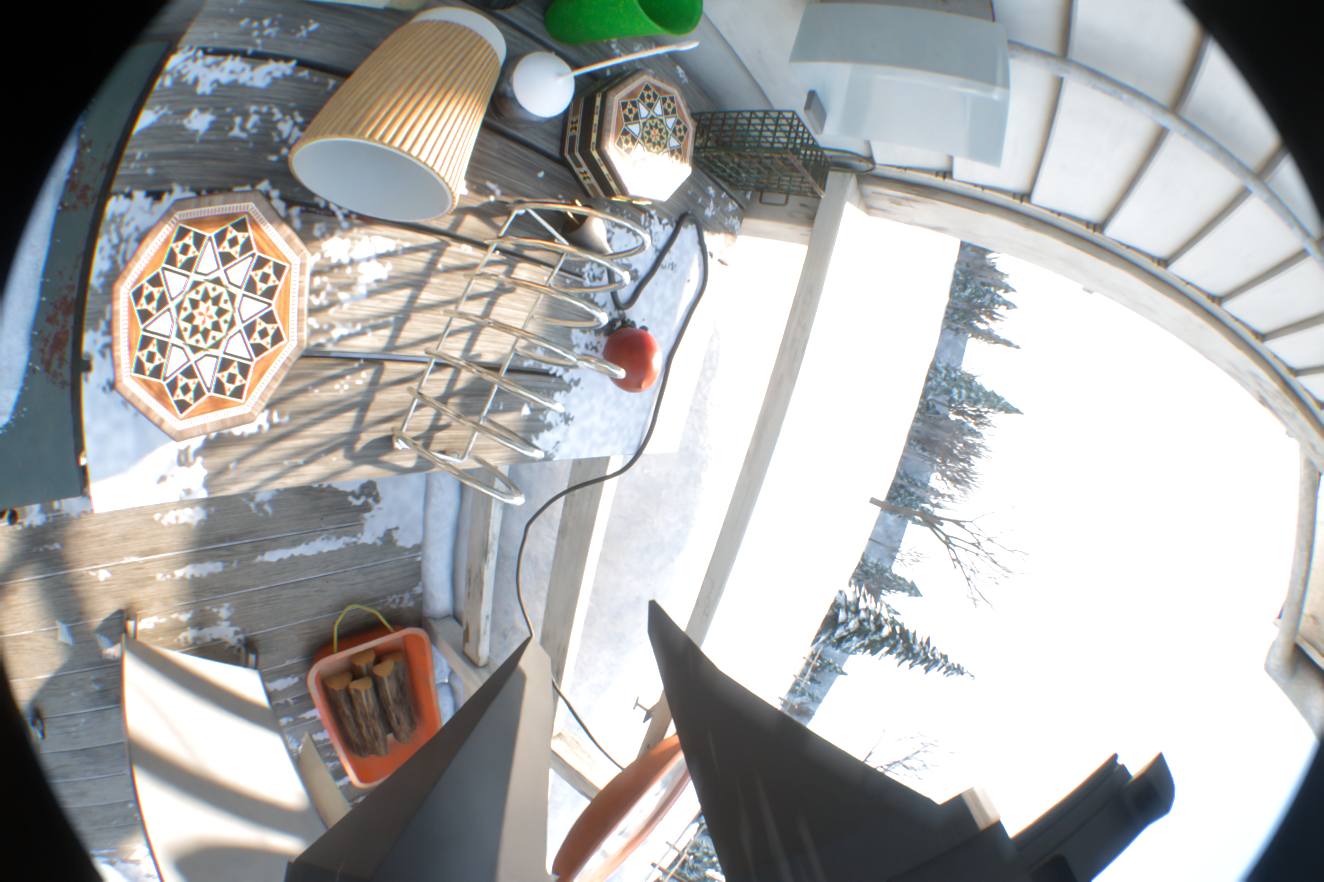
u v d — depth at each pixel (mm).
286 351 152
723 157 368
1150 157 123
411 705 1219
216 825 232
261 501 693
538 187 281
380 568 1051
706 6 219
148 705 274
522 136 246
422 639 1134
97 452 76
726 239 519
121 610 340
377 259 210
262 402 149
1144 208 182
